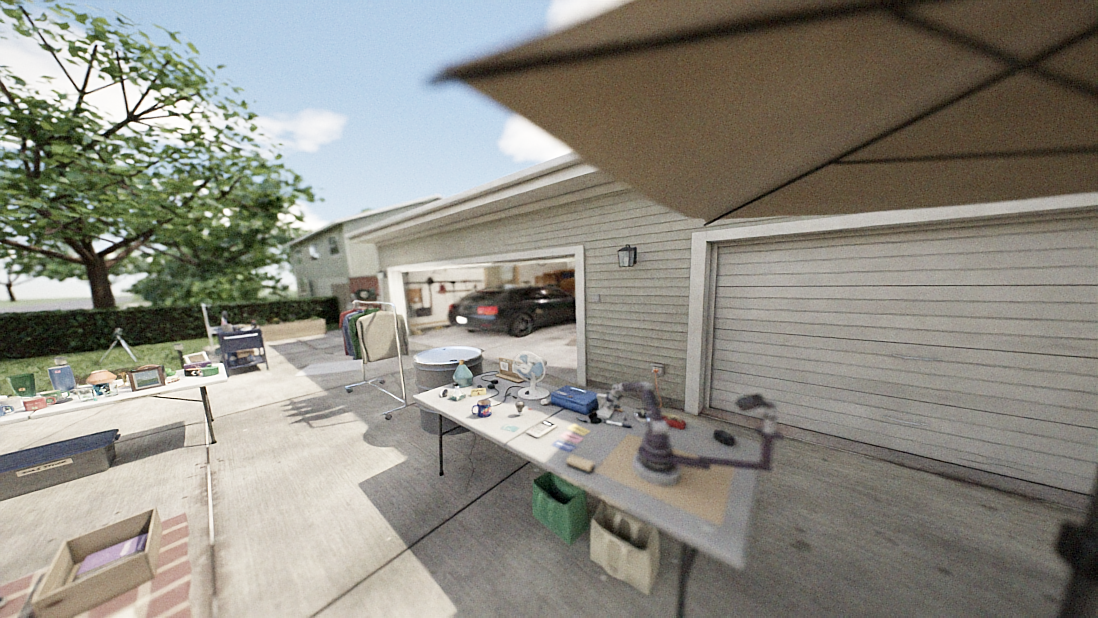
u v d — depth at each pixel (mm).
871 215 1893
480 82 476
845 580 1263
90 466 2120
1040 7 534
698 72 528
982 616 1119
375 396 3465
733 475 1123
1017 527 1494
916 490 1762
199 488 1959
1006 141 900
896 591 1214
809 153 929
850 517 1583
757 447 1298
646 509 972
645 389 1201
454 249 5006
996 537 1442
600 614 1162
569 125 572
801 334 2392
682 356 2814
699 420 2678
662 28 359
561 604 1201
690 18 339
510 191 3358
